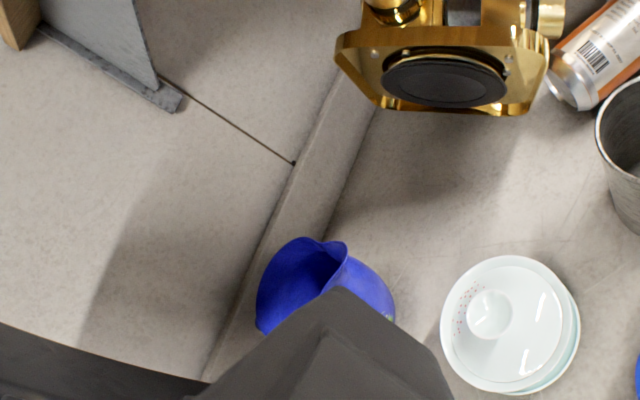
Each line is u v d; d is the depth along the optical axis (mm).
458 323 259
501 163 346
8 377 149
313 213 488
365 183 488
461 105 349
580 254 253
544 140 319
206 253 424
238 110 435
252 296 441
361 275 312
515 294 231
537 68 249
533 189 309
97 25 255
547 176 303
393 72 293
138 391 219
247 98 440
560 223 277
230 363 428
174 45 379
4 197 287
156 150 379
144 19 354
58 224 322
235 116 433
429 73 286
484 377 229
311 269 377
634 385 184
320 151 486
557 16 225
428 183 407
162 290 394
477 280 267
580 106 273
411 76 299
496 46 218
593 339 219
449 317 272
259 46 443
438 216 377
